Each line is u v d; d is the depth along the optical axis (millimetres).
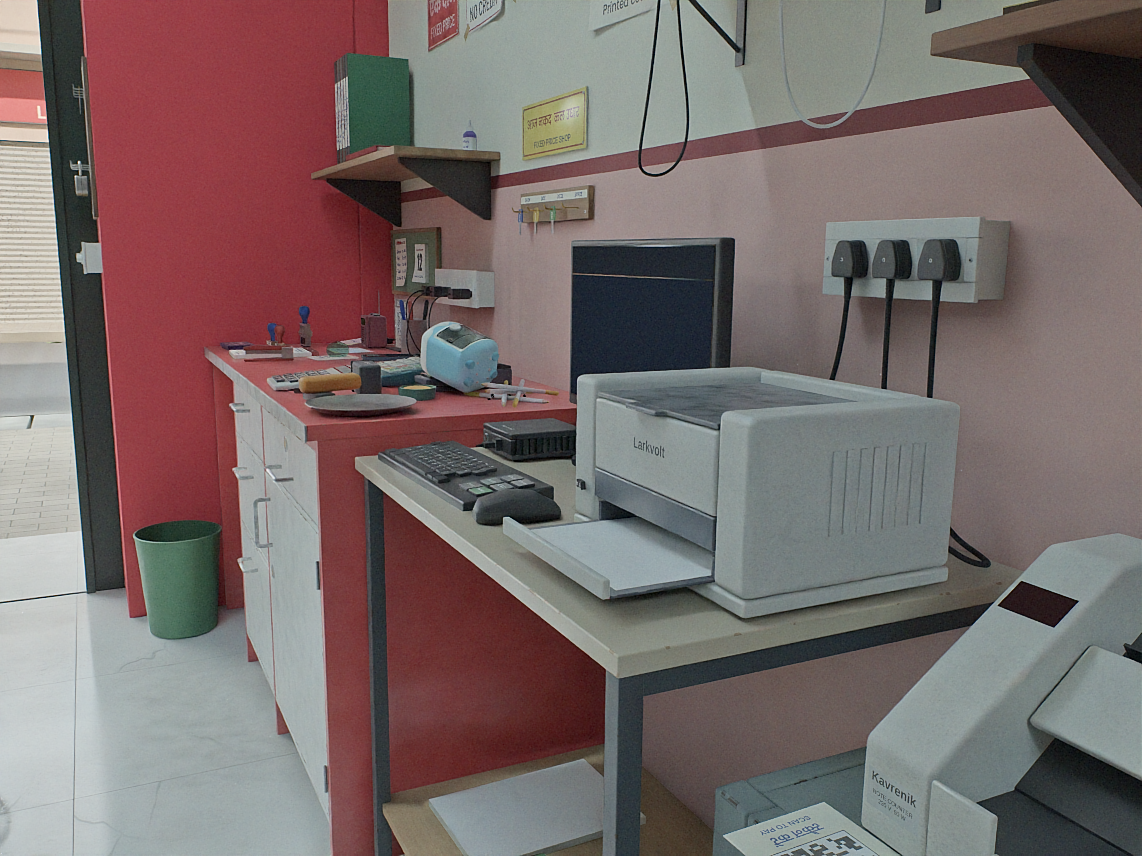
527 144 2060
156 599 2705
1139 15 652
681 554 982
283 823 1858
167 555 2667
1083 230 938
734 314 1454
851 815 747
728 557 877
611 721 833
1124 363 911
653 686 835
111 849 1771
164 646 2684
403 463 1454
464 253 2463
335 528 1606
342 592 1630
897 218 1151
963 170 1060
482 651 1766
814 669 1346
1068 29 694
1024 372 1009
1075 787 679
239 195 2819
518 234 2151
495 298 2298
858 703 1271
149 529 2815
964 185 1060
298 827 1845
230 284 2850
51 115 2825
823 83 1247
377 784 1630
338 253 2971
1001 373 1035
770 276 1371
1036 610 725
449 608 1722
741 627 857
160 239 2748
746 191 1407
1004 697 683
